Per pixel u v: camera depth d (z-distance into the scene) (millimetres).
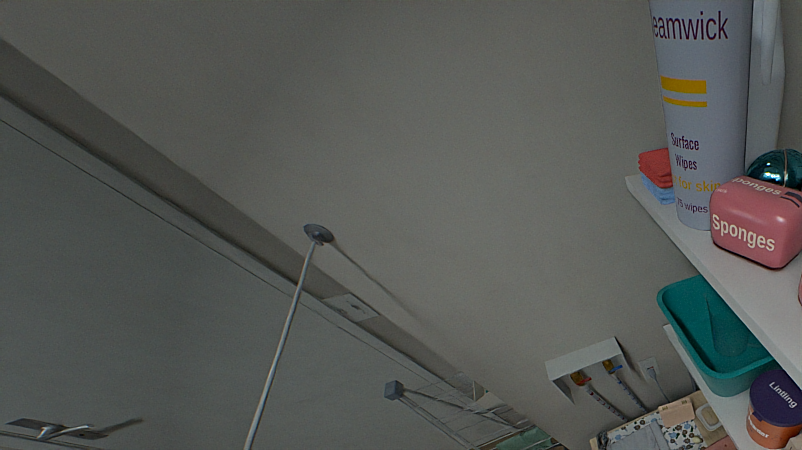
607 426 1241
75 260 766
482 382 777
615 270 724
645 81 493
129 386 985
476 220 520
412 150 426
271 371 301
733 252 346
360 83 366
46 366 870
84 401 960
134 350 931
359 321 1161
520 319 698
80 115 641
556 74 439
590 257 669
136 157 705
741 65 265
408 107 396
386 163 423
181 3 287
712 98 271
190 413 1117
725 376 530
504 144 467
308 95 355
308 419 1342
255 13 306
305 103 358
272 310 1017
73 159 665
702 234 375
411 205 467
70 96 622
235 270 910
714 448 901
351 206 437
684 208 365
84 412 979
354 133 391
